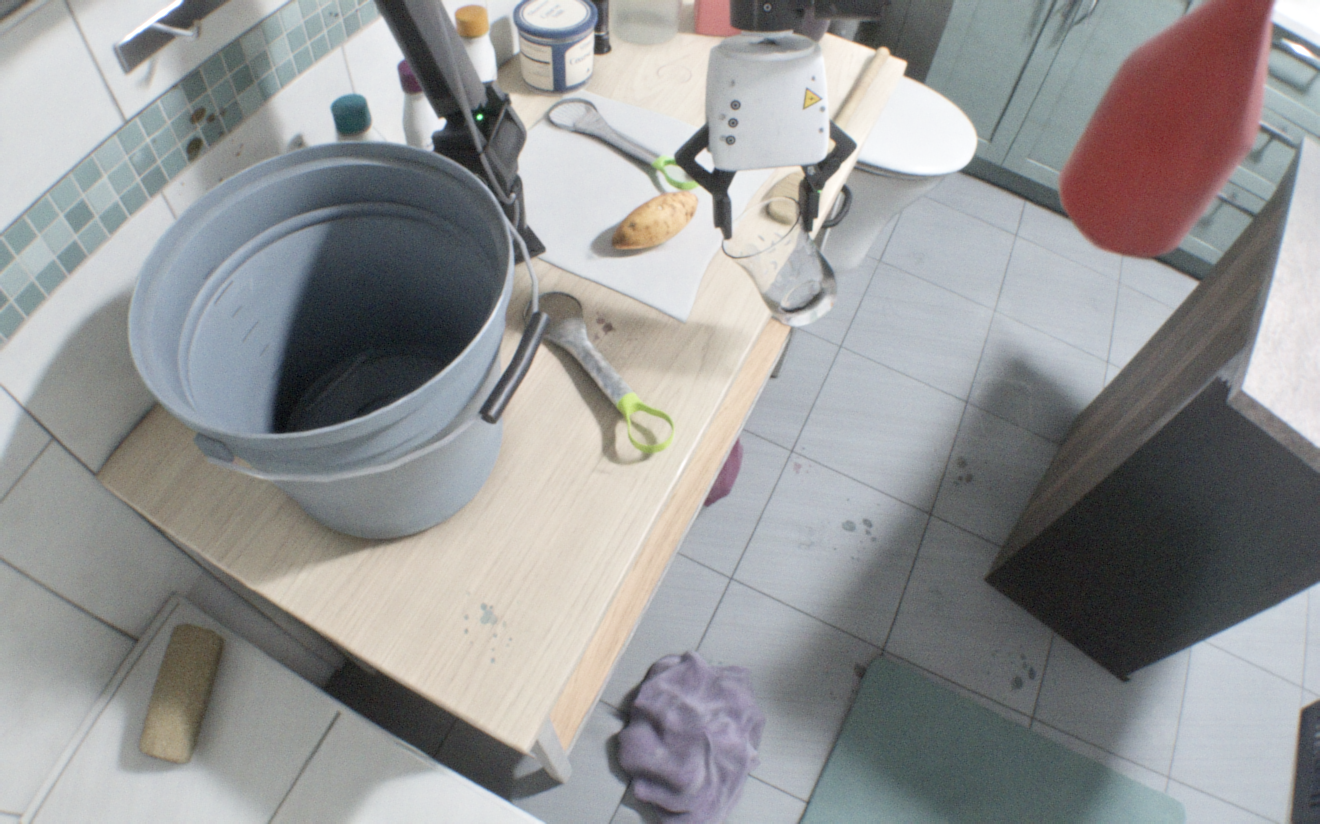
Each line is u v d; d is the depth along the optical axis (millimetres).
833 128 622
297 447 434
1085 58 1740
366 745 771
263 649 1095
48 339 551
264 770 746
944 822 1287
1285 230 938
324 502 553
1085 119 1869
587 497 683
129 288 615
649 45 1052
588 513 675
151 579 790
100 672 753
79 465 635
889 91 1041
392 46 796
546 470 693
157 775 727
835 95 1022
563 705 1176
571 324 766
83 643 714
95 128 510
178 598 830
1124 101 96
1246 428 906
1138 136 96
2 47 404
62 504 630
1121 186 102
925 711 1391
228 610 973
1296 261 905
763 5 528
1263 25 80
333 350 698
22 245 492
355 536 646
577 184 886
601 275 815
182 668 735
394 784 754
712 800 1252
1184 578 1155
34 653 647
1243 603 1094
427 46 595
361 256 637
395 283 666
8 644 610
